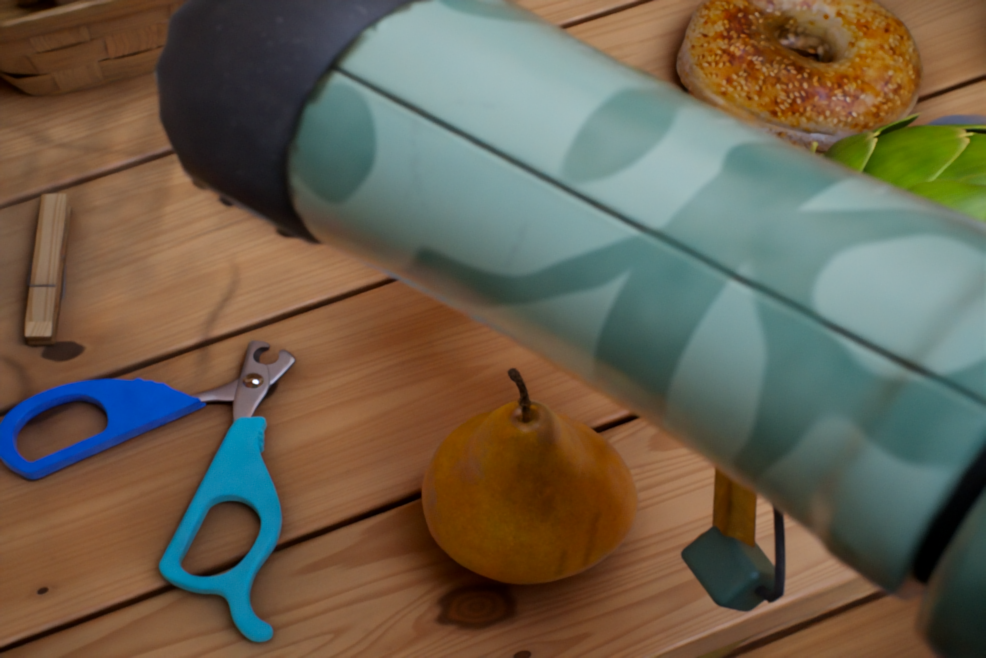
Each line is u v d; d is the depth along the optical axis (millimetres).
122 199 807
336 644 707
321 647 706
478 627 711
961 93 840
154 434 750
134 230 799
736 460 320
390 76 357
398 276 372
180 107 381
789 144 340
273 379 757
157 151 820
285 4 368
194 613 712
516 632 710
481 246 344
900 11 864
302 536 731
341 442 749
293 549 726
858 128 805
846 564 313
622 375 332
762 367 308
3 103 831
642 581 721
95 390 750
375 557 725
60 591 716
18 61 792
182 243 796
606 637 709
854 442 296
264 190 379
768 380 308
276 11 368
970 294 296
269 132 369
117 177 812
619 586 720
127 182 811
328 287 785
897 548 296
